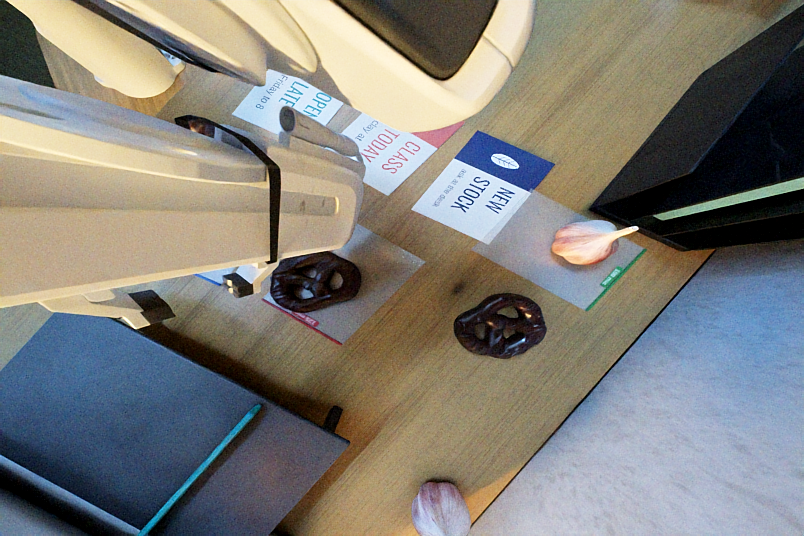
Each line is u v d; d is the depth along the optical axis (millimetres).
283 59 52
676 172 142
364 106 68
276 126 206
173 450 157
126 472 157
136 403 158
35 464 158
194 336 204
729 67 173
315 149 92
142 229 60
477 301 202
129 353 159
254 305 204
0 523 135
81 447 158
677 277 201
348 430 201
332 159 103
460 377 201
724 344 153
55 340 160
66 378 159
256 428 157
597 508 145
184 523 156
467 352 201
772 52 145
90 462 157
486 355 201
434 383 201
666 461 136
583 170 204
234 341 203
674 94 205
